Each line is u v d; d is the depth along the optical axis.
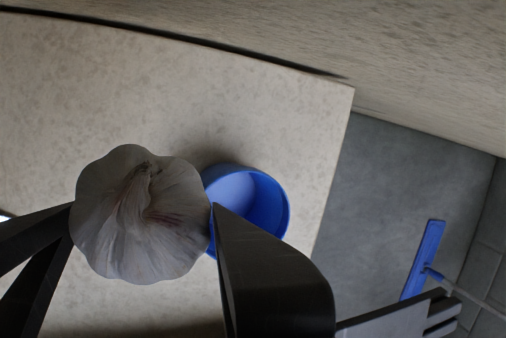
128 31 0.241
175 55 0.254
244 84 0.272
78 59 0.235
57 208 0.127
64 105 0.239
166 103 0.259
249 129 0.280
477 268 1.572
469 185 1.549
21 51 0.222
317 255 1.383
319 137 0.297
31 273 0.113
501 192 1.523
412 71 0.181
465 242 1.628
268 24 0.161
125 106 0.252
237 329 0.069
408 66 0.171
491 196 1.578
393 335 0.312
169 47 0.251
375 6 0.095
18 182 0.240
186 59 0.256
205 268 0.295
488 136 0.479
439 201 1.509
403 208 1.454
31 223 0.108
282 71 0.277
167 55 0.252
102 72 0.242
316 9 0.116
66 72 0.235
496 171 1.571
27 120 0.233
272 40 0.205
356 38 0.144
